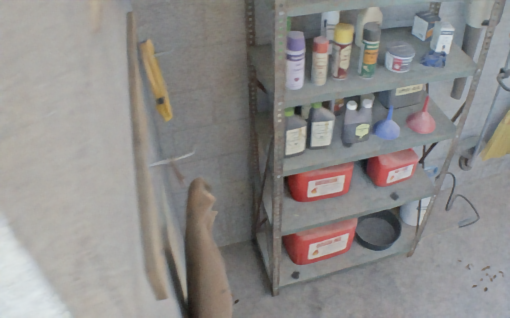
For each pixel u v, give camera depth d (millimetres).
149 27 1586
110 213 440
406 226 2687
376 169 2105
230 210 2417
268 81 1544
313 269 2373
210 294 1004
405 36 1789
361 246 2474
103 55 604
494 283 2329
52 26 322
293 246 2313
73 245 277
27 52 248
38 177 234
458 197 2844
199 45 1698
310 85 1522
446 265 2454
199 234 904
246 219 2508
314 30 1789
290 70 1455
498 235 2586
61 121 311
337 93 1501
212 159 2123
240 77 1850
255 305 2323
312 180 1987
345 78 1546
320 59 1444
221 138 2050
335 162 1741
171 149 2012
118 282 399
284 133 1654
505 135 2492
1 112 192
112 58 707
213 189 2266
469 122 2490
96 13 571
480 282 2345
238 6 1628
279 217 1879
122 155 624
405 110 1956
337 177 2010
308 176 1967
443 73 1578
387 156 2061
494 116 2526
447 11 1893
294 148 1715
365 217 2607
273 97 1456
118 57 810
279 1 1208
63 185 285
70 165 315
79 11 451
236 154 2144
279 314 2279
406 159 2089
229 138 2063
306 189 2024
